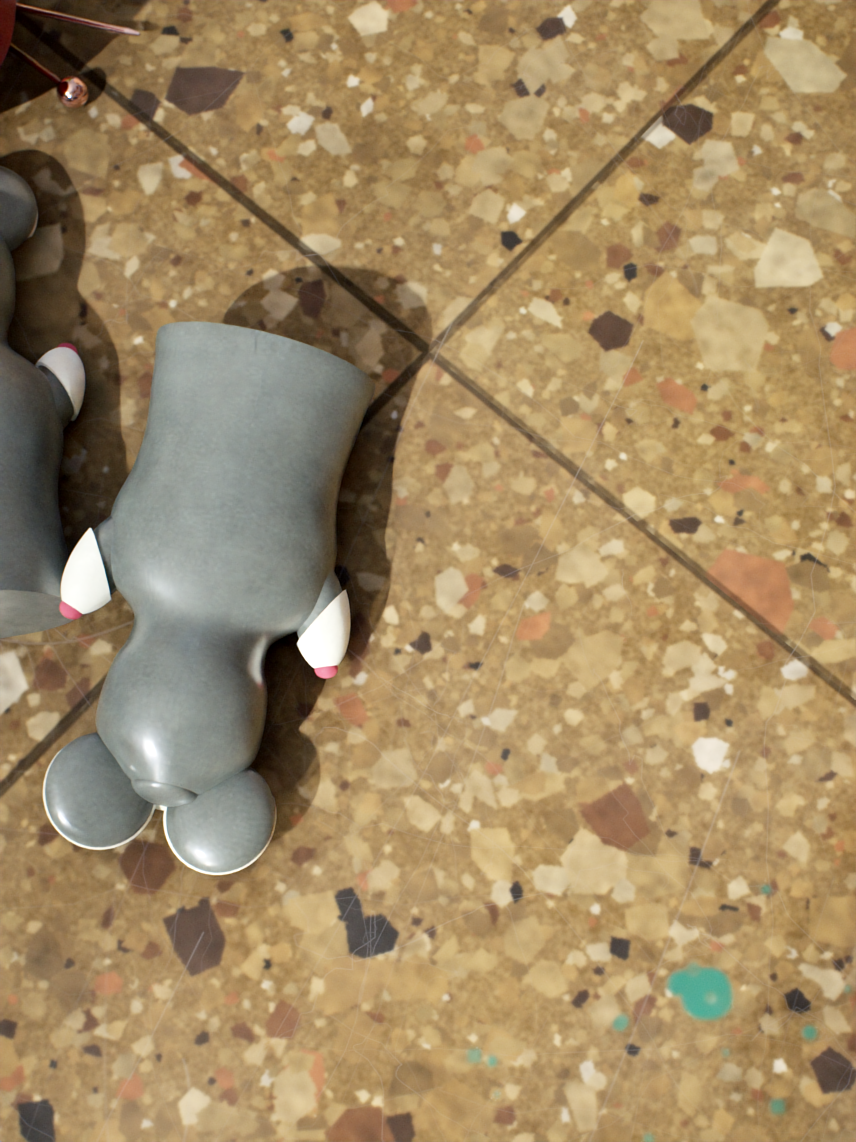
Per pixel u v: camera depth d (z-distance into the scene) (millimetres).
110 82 436
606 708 392
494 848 383
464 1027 373
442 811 386
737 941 378
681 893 381
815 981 376
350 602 399
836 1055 372
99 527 378
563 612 399
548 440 410
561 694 393
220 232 425
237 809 369
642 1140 367
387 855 383
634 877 382
